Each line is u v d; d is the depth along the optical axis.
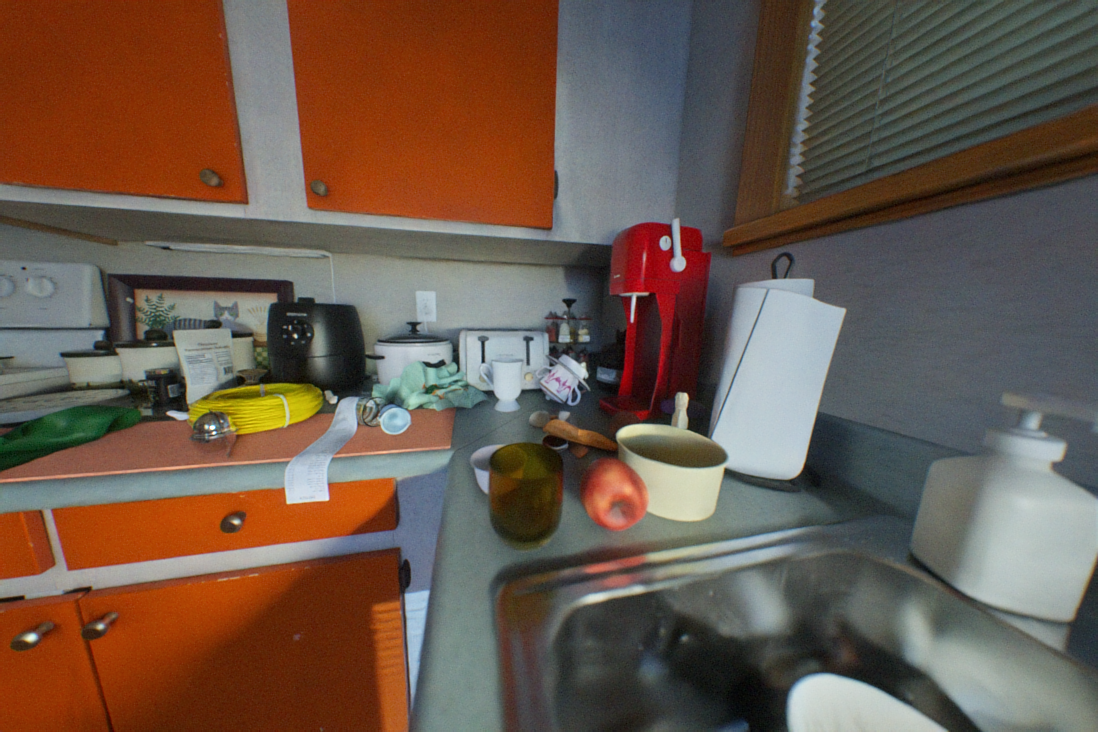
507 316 1.121
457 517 0.319
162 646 0.458
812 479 0.409
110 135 0.507
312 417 0.612
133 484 0.382
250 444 0.481
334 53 0.552
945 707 0.239
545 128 0.651
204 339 0.708
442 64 0.591
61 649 0.430
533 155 0.655
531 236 0.701
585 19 0.649
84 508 0.408
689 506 0.316
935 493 0.256
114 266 0.857
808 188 0.491
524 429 0.574
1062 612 0.211
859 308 0.406
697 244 0.592
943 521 0.248
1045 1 0.283
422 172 0.615
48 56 0.477
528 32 0.614
